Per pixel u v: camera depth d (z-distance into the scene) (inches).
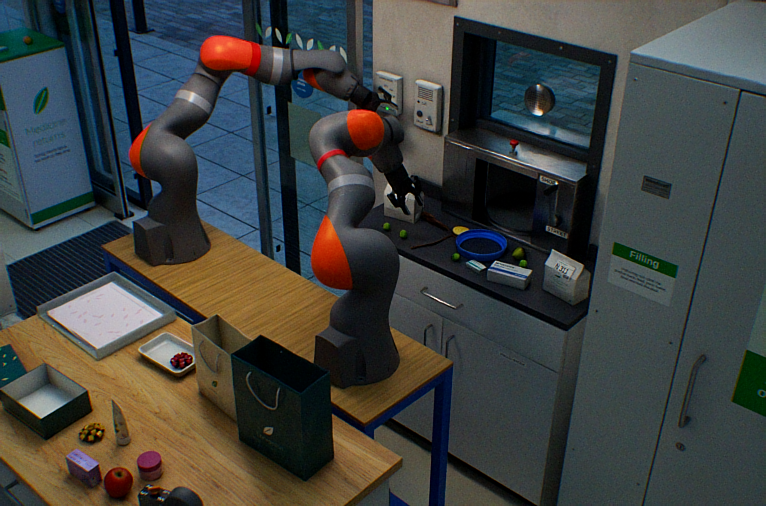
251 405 86.00
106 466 87.05
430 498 114.07
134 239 120.86
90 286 177.13
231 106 262.96
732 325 79.41
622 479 96.43
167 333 104.47
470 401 124.01
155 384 98.04
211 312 110.43
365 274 92.21
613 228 83.95
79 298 111.51
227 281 116.66
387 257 92.73
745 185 73.25
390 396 96.80
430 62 124.59
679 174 76.96
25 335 105.71
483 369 119.44
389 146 115.67
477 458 128.13
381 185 141.96
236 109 260.92
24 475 85.86
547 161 117.17
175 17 343.84
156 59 299.90
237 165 227.45
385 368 99.06
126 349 103.52
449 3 117.58
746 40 78.43
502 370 116.96
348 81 124.36
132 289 114.62
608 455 96.40
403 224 127.13
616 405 92.69
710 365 82.73
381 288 94.15
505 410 119.76
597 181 113.45
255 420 86.65
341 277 92.10
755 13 86.09
